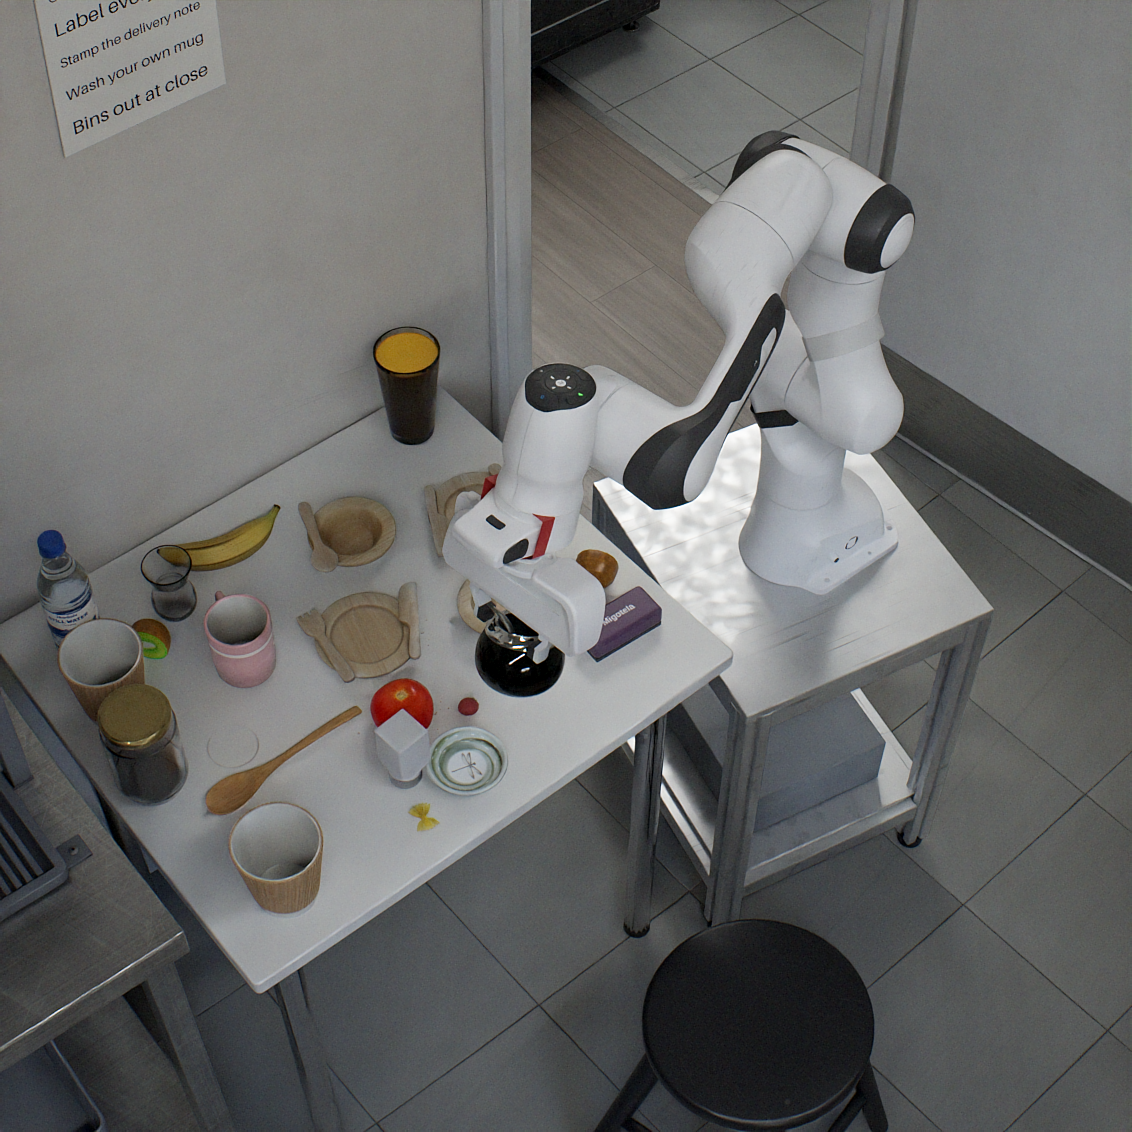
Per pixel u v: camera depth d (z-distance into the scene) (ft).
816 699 7.970
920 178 10.494
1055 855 9.520
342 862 6.748
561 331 12.399
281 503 8.060
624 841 9.541
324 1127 7.854
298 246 7.643
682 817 9.152
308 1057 7.333
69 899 6.001
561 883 9.338
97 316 7.061
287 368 7.995
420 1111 8.353
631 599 7.604
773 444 7.878
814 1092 7.050
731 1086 7.067
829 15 15.265
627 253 12.999
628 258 12.961
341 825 6.869
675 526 8.539
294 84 7.146
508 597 6.269
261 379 7.916
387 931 9.082
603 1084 8.500
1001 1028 8.759
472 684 7.389
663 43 14.886
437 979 8.893
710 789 9.225
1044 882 9.395
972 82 9.862
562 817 9.638
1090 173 9.569
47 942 5.871
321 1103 7.668
